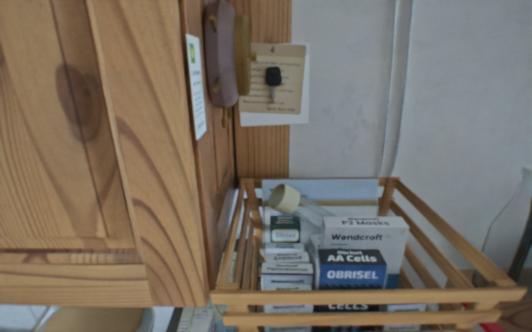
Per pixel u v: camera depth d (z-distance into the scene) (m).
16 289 0.309
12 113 0.237
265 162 0.585
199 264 0.296
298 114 0.546
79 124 0.244
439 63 0.534
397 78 0.544
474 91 0.553
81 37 0.226
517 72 0.540
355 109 0.565
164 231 0.281
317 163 0.606
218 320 0.436
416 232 0.458
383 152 0.592
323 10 0.501
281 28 0.494
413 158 0.604
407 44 0.517
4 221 0.277
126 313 0.569
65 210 0.272
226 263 0.325
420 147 0.595
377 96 0.556
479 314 0.297
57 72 0.226
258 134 0.563
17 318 0.763
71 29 0.222
